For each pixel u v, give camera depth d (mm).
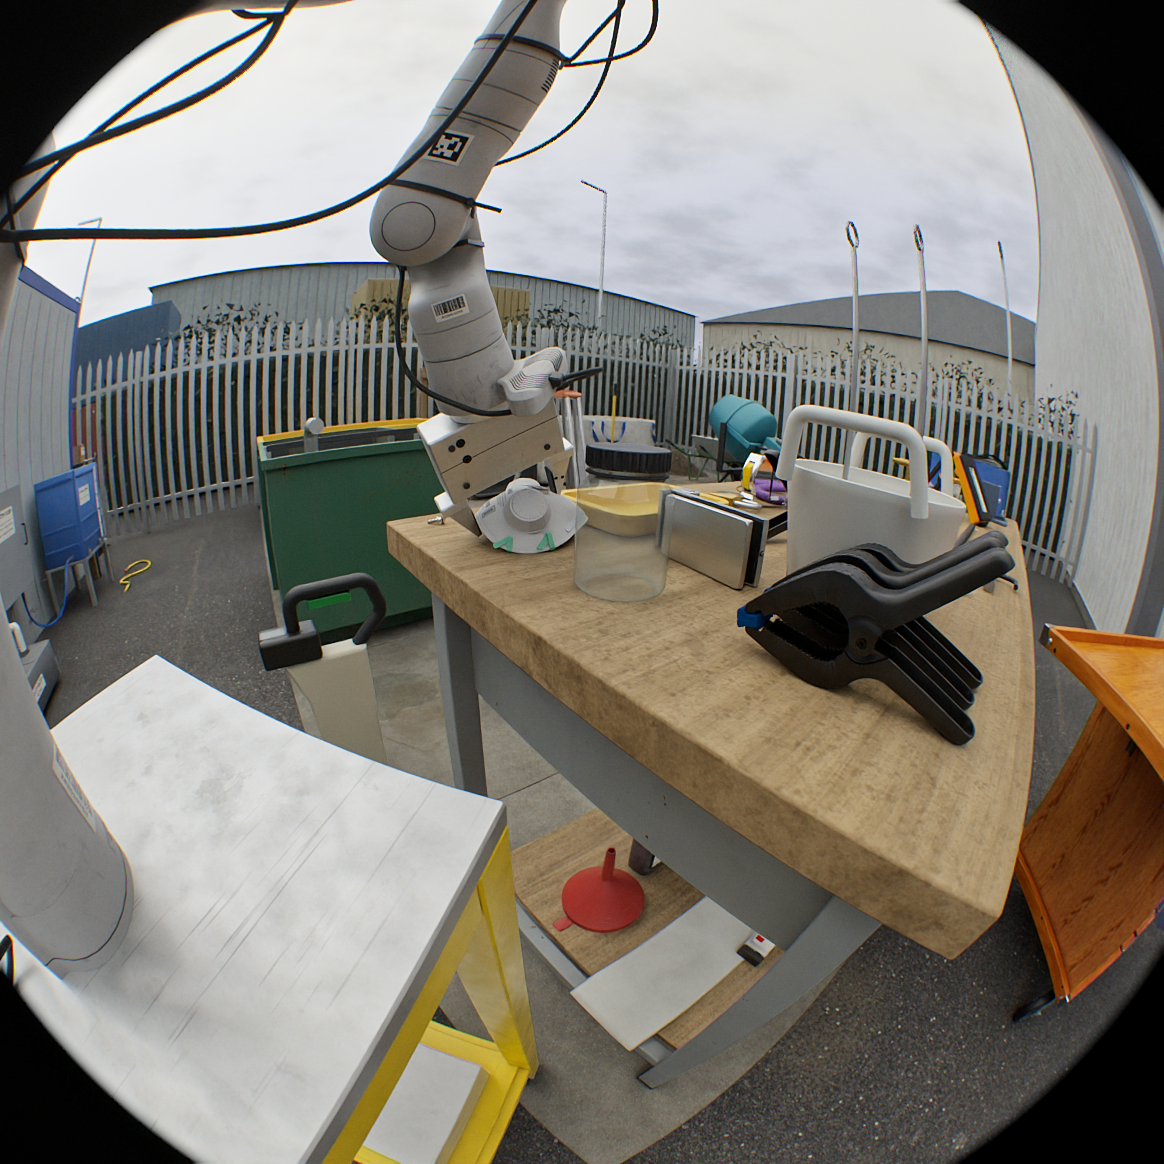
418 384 344
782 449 342
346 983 99
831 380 5530
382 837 166
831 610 318
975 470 896
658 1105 421
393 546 544
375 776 200
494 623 360
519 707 525
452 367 339
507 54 144
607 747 406
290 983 91
